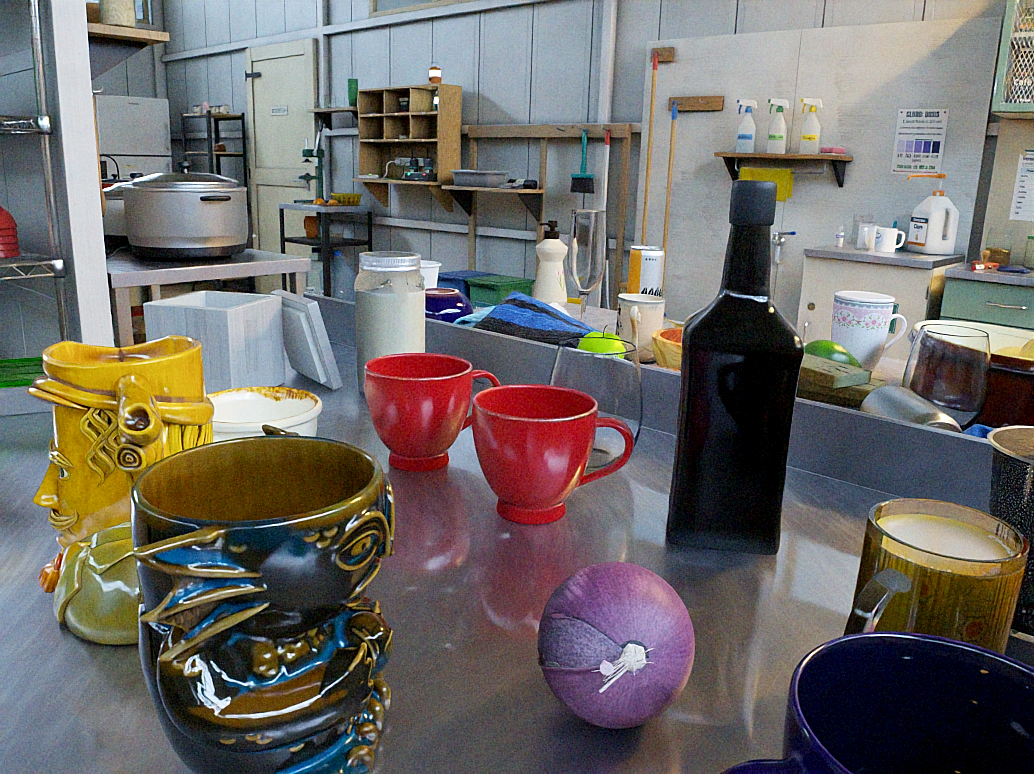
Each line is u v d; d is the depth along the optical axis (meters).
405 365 0.775
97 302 2.021
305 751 0.338
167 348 0.512
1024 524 0.465
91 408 0.436
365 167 5.648
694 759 0.377
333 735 0.349
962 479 0.665
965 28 3.157
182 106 7.686
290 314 0.965
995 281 2.783
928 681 0.335
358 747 0.352
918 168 3.378
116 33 1.942
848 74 3.502
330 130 6.092
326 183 6.255
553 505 0.629
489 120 5.057
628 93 4.347
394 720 0.398
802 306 3.334
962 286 2.876
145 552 0.276
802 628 0.492
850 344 1.144
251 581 0.302
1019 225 3.160
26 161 2.093
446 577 0.542
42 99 1.846
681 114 4.089
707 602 0.520
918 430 0.683
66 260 2.005
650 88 4.181
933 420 0.728
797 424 0.757
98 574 0.445
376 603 0.384
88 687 0.411
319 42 5.996
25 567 0.530
